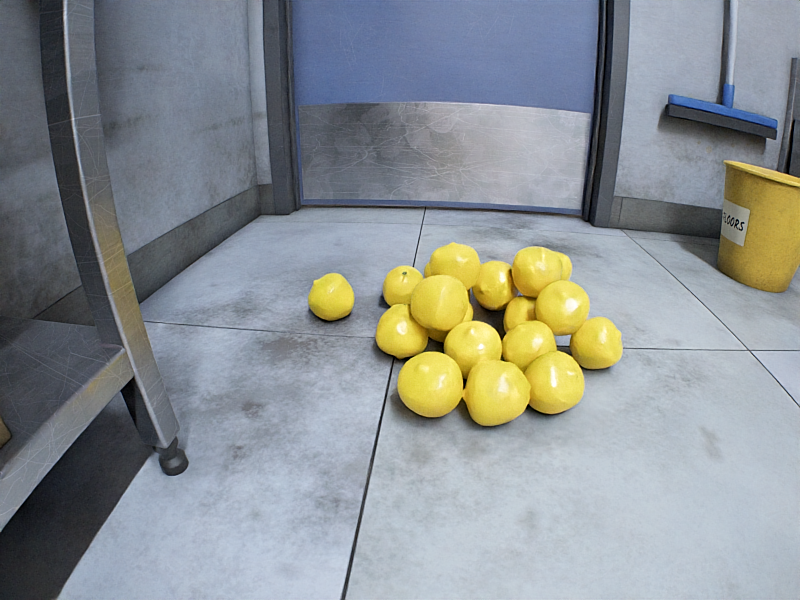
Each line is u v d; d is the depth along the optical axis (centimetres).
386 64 111.1
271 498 36.4
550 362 44.7
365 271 85.5
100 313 28.9
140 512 33.0
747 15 82.0
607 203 114.3
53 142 22.7
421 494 37.5
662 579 27.1
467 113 115.4
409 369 45.1
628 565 28.9
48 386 24.9
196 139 86.5
